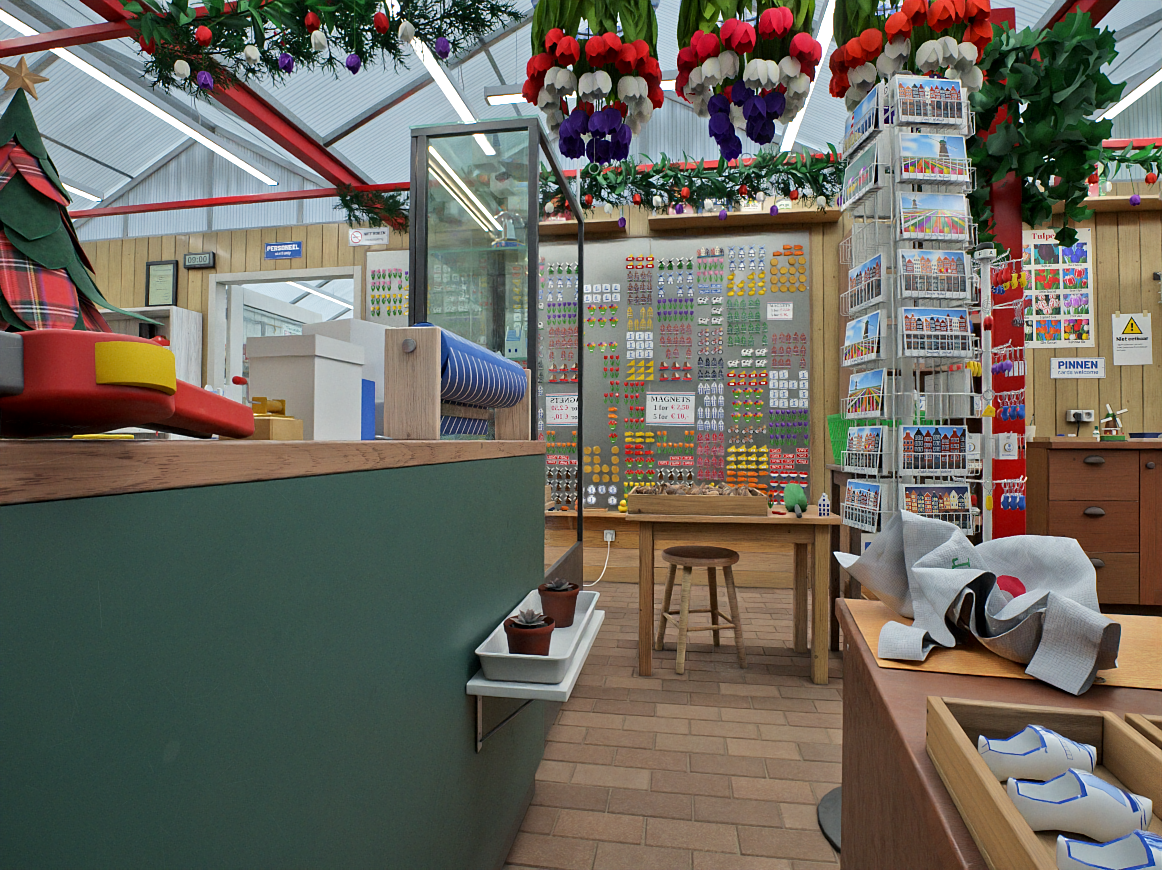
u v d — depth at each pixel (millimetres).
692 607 3206
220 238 4279
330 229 4142
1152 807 328
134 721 379
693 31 1622
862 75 1541
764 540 2225
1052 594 524
